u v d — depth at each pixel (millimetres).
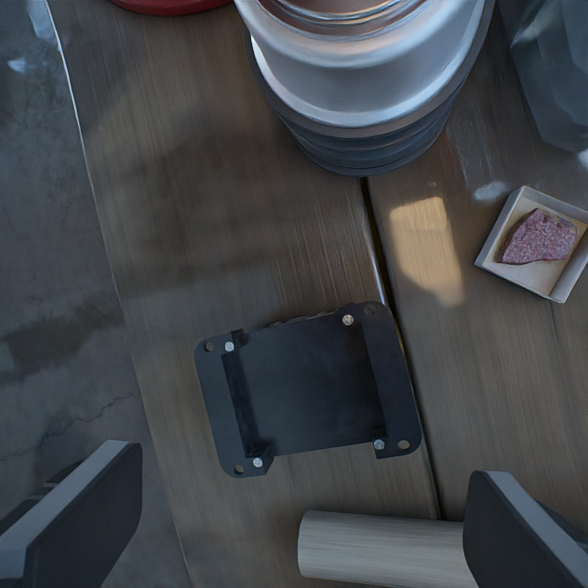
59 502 68
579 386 204
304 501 243
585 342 202
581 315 202
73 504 68
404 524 209
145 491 1152
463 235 213
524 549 68
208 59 238
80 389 1179
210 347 251
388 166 213
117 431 1159
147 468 1145
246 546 254
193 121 243
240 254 242
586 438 205
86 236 1139
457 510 223
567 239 187
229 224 242
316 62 115
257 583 254
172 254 252
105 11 252
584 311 201
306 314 235
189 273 251
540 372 208
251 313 243
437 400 221
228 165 240
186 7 231
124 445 90
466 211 212
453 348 218
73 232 1148
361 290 227
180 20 241
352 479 235
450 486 223
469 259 213
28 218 1182
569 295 203
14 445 1253
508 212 189
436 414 222
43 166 1158
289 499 245
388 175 219
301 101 152
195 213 247
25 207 1182
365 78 120
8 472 1266
